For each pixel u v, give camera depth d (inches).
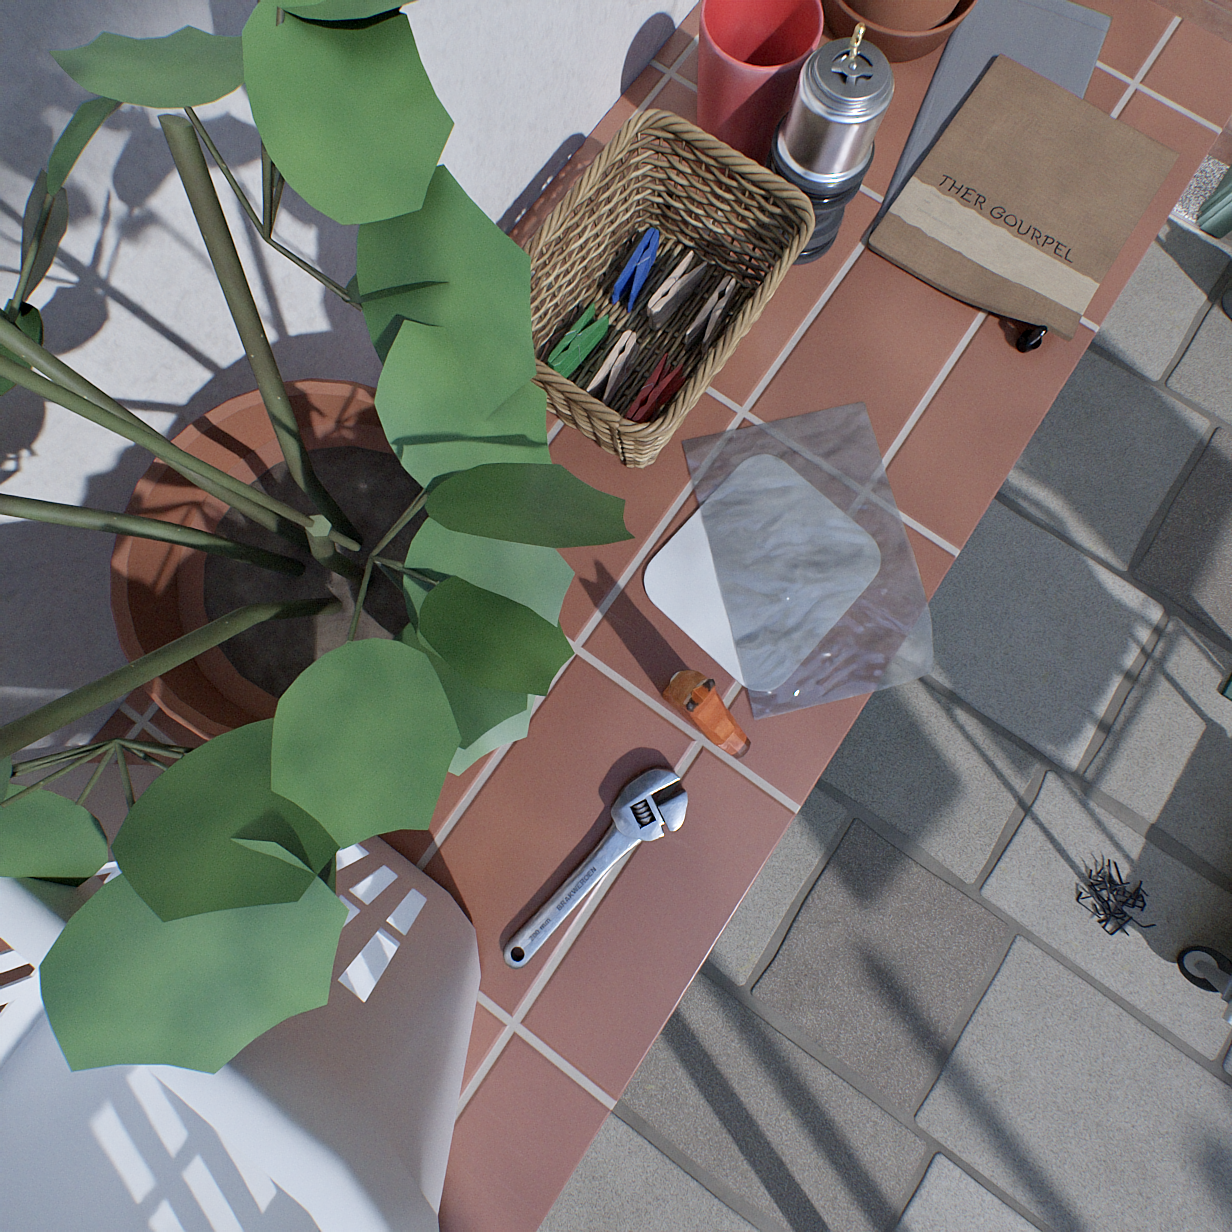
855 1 18.41
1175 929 45.85
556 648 6.49
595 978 14.89
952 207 18.12
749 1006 45.17
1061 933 45.82
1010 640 49.54
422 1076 8.53
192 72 5.35
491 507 4.91
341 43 4.77
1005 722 48.45
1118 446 52.31
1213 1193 42.96
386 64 4.88
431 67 12.78
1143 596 50.10
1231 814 47.25
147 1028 5.22
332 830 5.37
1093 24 19.47
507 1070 14.56
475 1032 14.70
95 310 10.06
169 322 11.23
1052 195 18.26
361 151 4.97
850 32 18.80
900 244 17.97
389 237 5.74
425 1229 5.97
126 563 9.23
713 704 13.50
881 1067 44.33
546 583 6.51
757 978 45.49
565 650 6.57
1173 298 54.64
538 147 17.33
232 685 10.00
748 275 17.32
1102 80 19.22
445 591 6.05
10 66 7.61
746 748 15.53
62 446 10.90
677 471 17.07
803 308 17.91
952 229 18.03
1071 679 49.00
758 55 17.15
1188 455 52.17
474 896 15.21
